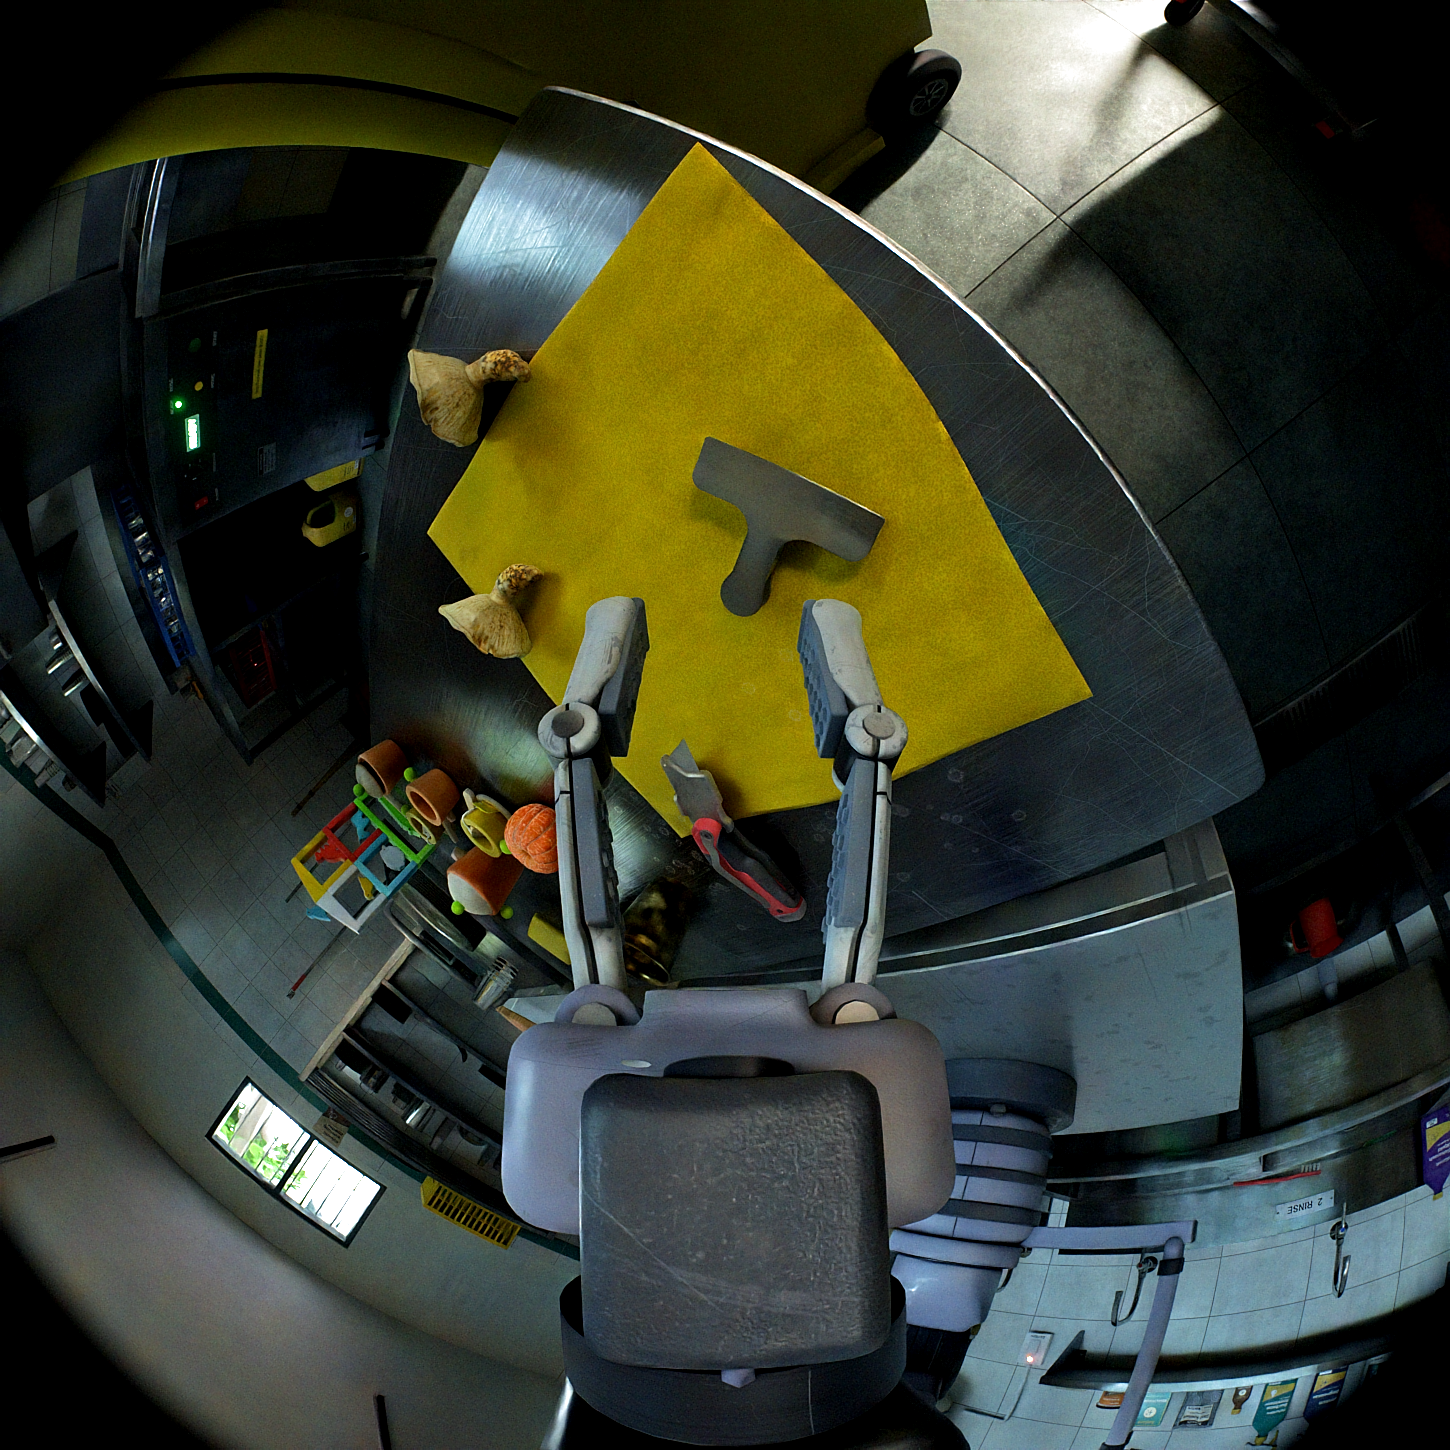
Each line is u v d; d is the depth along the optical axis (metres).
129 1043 0.948
